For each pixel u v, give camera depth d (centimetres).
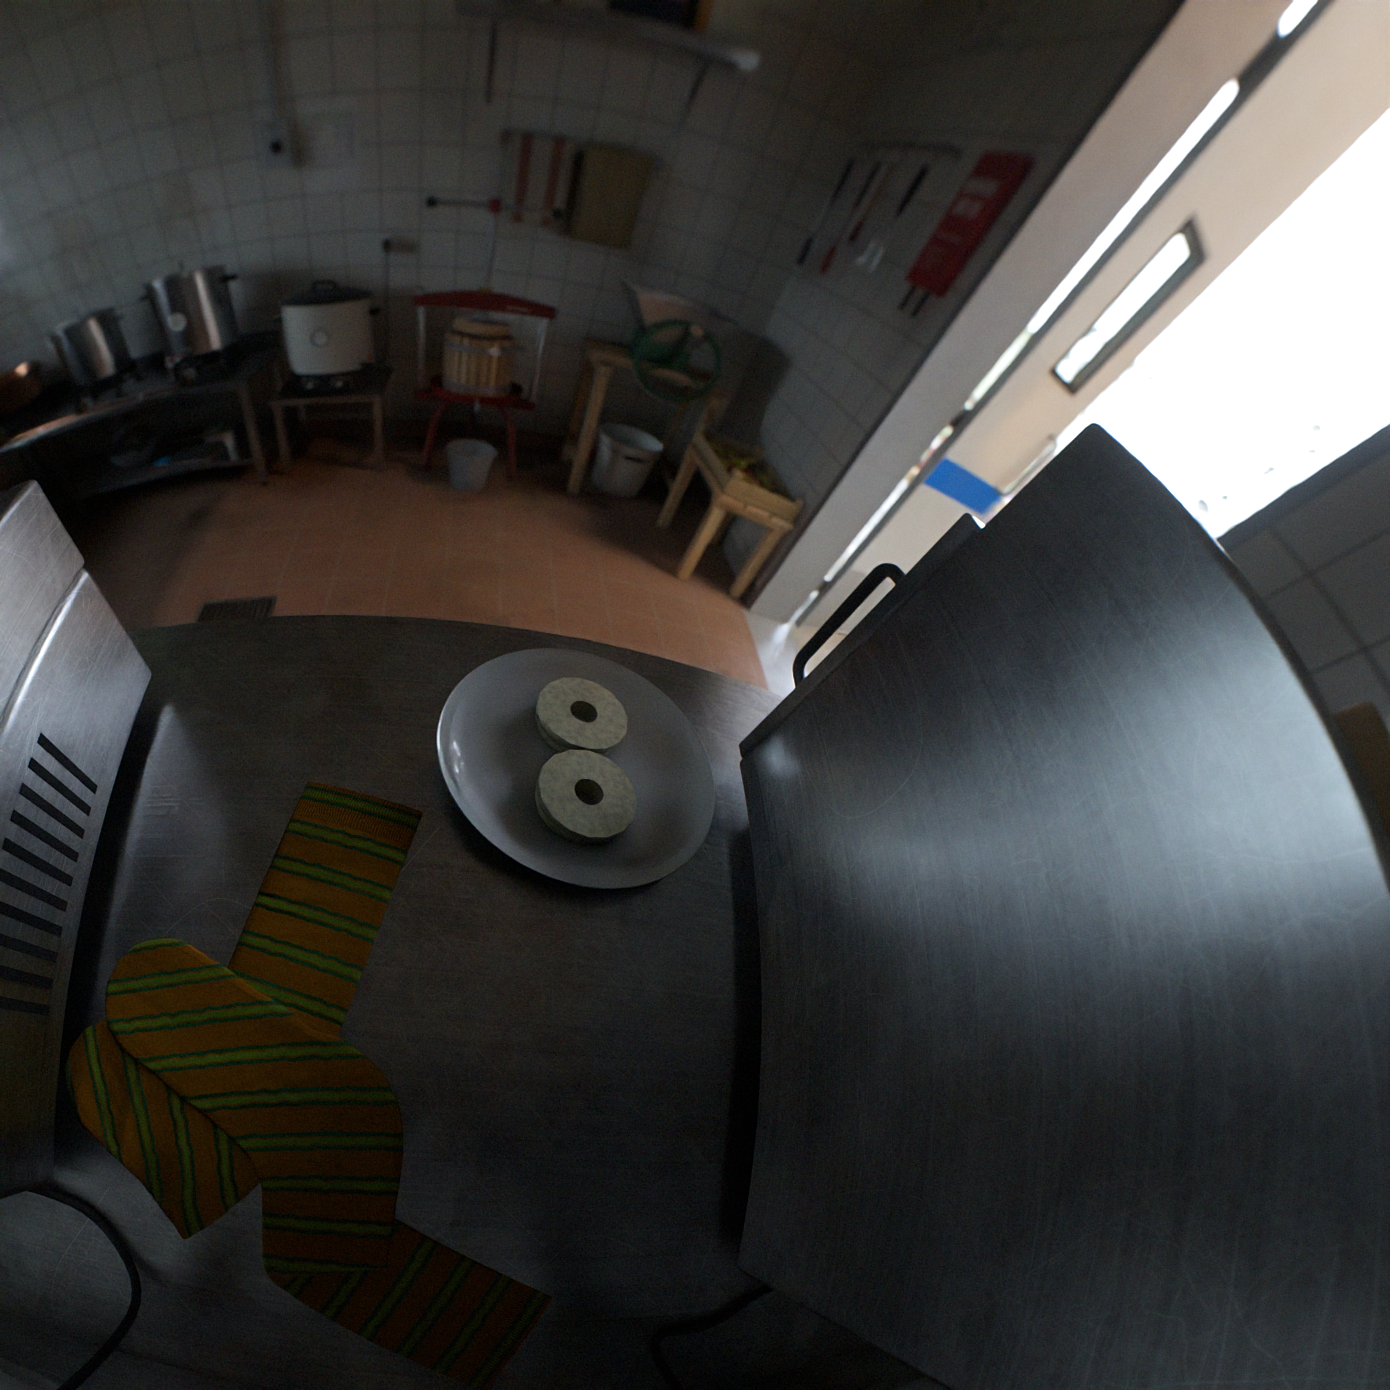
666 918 32.9
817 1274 20.8
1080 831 7.7
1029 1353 7.3
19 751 21.6
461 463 130.2
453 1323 29.8
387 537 141.4
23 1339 26.9
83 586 21.8
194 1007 32.0
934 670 13.1
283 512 144.3
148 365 96.0
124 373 92.6
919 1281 14.0
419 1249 30.4
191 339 75.4
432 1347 29.6
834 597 116.3
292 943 32.4
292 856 33.1
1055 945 9.4
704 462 99.2
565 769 31.5
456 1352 29.6
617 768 31.5
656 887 33.1
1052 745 8.1
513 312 71.7
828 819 23.2
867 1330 16.0
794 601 125.1
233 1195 29.7
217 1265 30.4
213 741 34.4
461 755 32.8
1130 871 5.9
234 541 142.3
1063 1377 5.6
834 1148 21.8
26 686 20.6
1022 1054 10.9
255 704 34.8
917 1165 15.9
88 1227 30.6
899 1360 13.4
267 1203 30.5
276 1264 29.2
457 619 136.0
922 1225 14.7
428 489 145.8
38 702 21.9
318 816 33.4
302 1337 29.9
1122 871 6.2
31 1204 30.7
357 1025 32.1
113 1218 30.7
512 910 32.9
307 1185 30.7
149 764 34.3
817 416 62.5
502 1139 31.4
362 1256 28.3
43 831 25.3
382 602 137.0
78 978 32.5
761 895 30.6
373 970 32.5
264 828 33.6
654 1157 31.1
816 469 75.5
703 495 144.2
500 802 32.8
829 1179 21.8
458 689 32.7
